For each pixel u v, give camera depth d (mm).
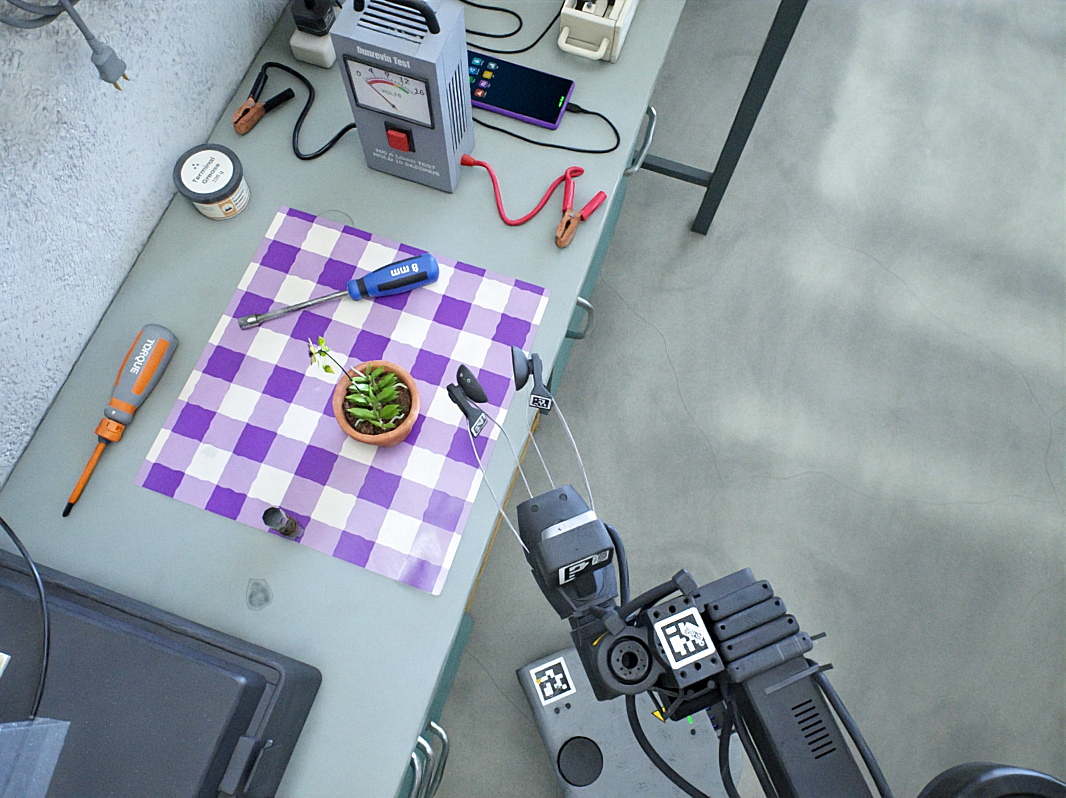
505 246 917
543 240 921
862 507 1587
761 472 1607
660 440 1625
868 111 1918
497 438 838
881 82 1949
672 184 1836
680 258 1770
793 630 508
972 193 1845
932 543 1565
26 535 793
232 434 833
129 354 822
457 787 1400
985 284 1764
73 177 772
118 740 550
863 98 1931
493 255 912
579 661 1322
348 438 833
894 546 1561
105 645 571
